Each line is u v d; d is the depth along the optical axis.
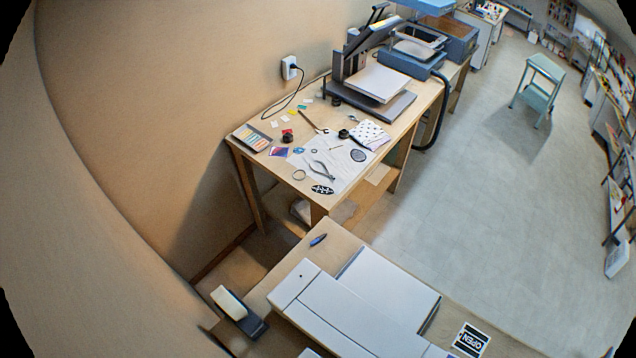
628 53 1.458
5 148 0.117
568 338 1.263
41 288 0.111
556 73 2.446
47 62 0.434
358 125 1.362
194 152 1.226
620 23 0.667
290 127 1.369
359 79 1.435
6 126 0.124
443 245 1.947
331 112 1.448
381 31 1.205
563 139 2.845
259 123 1.388
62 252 0.211
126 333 0.240
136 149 0.947
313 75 1.656
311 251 0.966
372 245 1.958
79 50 0.539
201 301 1.418
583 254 1.761
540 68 2.465
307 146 1.286
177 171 1.191
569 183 2.341
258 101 1.406
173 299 0.732
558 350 1.225
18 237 0.106
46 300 0.109
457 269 1.819
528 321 1.479
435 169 2.420
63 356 0.076
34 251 0.133
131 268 0.535
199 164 1.290
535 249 1.870
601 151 2.787
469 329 0.763
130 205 1.032
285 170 1.196
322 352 0.742
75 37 0.496
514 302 1.602
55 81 0.505
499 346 0.703
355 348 0.639
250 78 1.275
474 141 2.682
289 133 1.287
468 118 2.928
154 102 0.920
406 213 2.129
